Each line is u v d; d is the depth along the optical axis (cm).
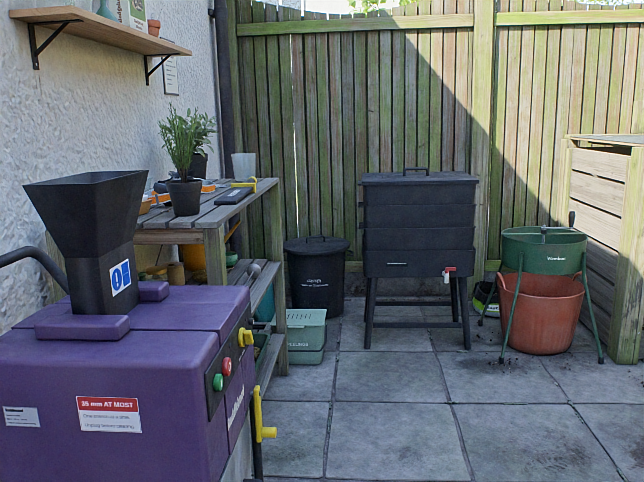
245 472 114.9
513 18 279.4
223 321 92.4
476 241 306.8
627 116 287.9
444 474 160.3
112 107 167.9
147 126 195.6
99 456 81.9
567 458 165.3
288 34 293.4
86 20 124.8
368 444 176.7
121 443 81.0
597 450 168.5
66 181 92.4
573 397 201.0
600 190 245.7
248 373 110.2
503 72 288.2
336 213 314.5
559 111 290.3
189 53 195.7
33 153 126.9
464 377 220.1
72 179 94.4
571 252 222.2
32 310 126.0
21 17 117.5
